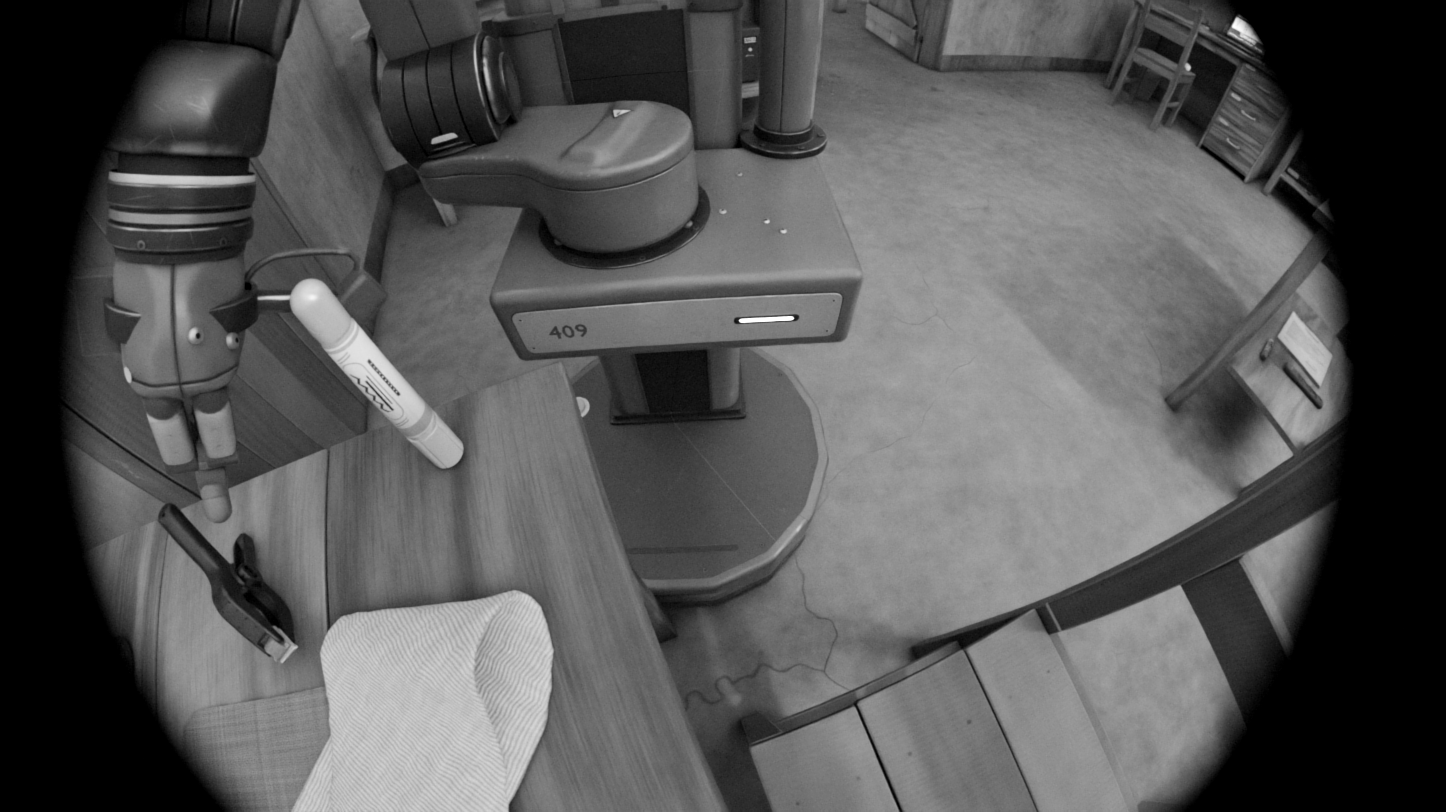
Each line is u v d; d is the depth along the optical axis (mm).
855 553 934
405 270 1567
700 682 804
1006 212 1605
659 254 349
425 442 222
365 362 174
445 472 246
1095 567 850
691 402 827
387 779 146
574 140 317
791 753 389
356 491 240
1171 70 1927
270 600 187
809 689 784
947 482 1009
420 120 293
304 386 914
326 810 134
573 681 183
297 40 1091
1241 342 804
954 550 917
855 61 2593
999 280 1384
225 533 221
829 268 335
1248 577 219
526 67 370
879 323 1294
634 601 205
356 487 241
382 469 248
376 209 1654
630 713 175
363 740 154
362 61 1451
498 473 245
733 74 396
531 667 184
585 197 306
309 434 878
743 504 762
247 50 99
